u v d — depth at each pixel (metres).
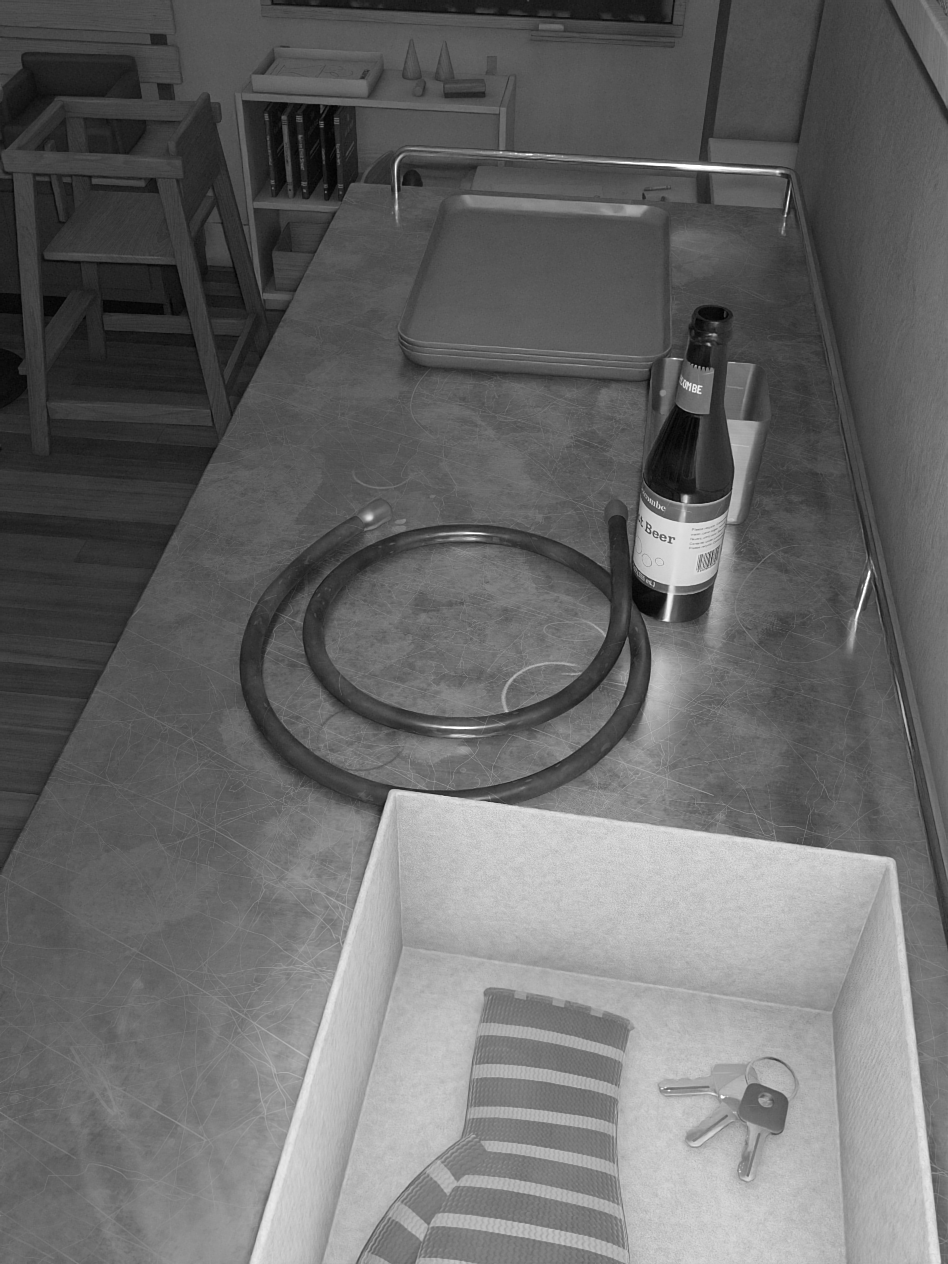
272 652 0.863
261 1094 0.614
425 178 3.575
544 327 1.200
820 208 1.418
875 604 0.914
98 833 0.738
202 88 3.527
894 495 0.966
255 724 0.809
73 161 2.611
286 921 0.693
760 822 0.753
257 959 0.673
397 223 1.427
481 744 0.799
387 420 1.099
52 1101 0.610
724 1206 0.572
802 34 2.897
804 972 0.631
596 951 0.649
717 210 1.471
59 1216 0.568
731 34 2.914
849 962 0.620
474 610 0.901
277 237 3.716
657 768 0.785
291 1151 0.460
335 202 3.431
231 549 0.952
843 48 1.360
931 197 0.933
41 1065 0.624
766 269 1.349
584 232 1.373
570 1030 0.623
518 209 1.411
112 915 0.694
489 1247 0.534
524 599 0.912
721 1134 0.598
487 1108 0.590
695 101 3.398
